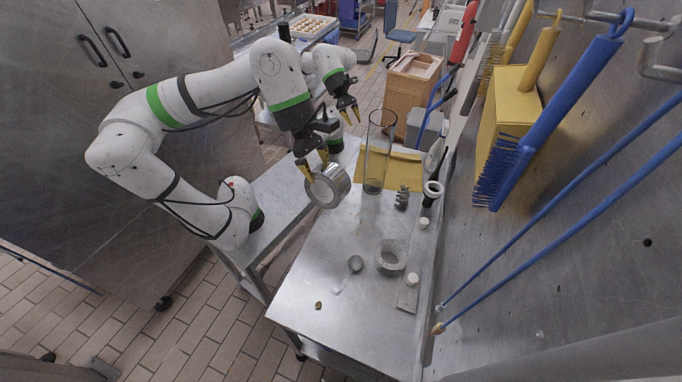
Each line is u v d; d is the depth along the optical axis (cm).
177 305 159.9
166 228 137.1
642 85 23.9
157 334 148.8
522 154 34.2
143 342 146.0
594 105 29.8
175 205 68.1
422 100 229.9
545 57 42.0
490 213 51.8
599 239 23.4
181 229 147.2
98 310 157.0
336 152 147.6
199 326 152.1
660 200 19.0
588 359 15.2
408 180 119.4
